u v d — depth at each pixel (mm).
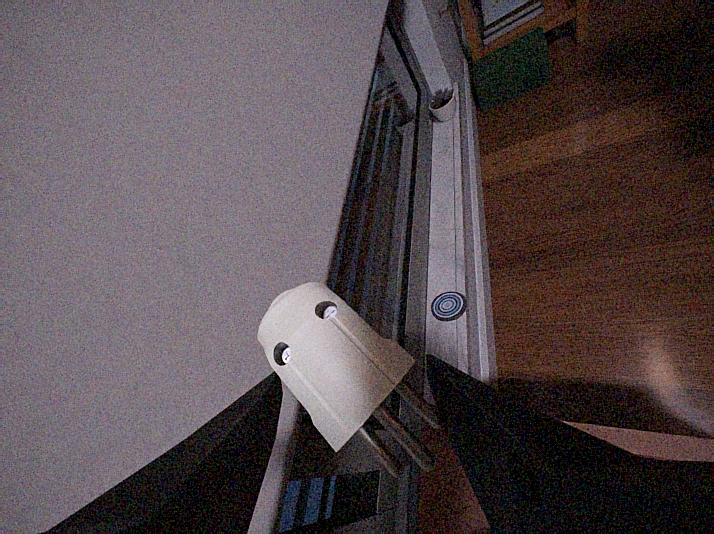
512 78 1279
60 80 116
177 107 156
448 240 747
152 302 132
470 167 1106
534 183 1086
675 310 702
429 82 1052
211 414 146
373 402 74
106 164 125
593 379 730
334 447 80
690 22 1026
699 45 969
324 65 289
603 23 1256
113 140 129
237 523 66
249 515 72
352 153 309
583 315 805
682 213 783
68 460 102
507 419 60
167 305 137
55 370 103
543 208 1020
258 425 79
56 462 100
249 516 72
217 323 156
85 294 113
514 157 1196
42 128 110
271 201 202
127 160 132
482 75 1294
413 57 952
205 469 57
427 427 316
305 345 82
